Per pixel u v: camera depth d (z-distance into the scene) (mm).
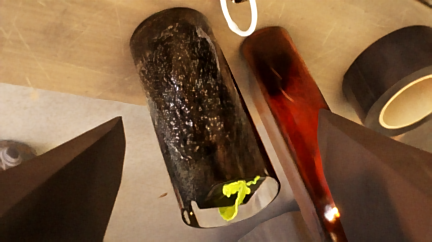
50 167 115
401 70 468
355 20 457
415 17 480
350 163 131
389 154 115
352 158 129
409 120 543
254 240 2442
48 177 108
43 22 349
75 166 122
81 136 140
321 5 427
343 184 138
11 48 357
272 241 2371
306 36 454
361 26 466
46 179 107
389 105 554
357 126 139
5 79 379
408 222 100
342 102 561
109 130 145
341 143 136
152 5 371
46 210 107
